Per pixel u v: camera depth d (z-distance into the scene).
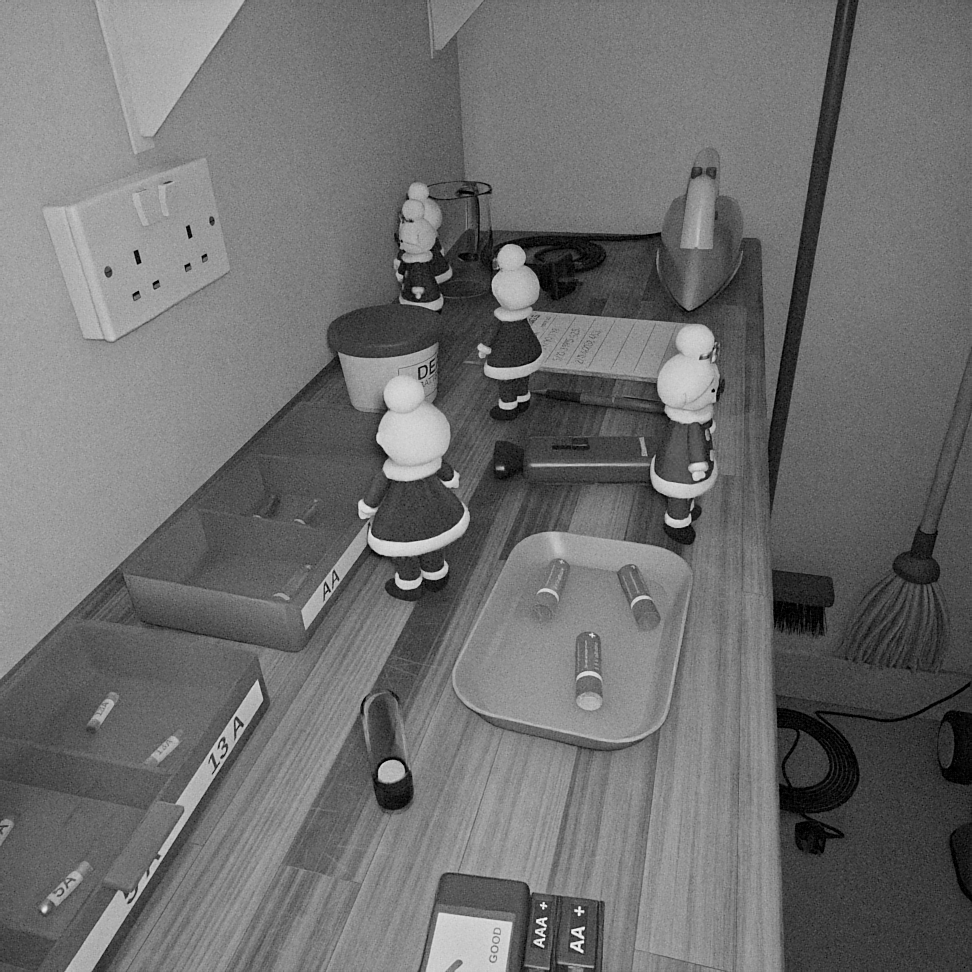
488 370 0.709
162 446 0.618
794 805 1.403
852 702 1.586
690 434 0.525
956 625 1.453
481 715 0.433
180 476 0.644
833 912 1.255
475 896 0.337
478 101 1.198
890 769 1.470
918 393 1.255
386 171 0.970
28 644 0.511
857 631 1.467
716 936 0.345
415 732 0.444
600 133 1.178
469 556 0.576
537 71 1.157
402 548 0.497
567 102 1.168
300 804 0.409
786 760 1.489
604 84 1.143
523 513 0.618
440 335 0.748
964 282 1.156
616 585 0.537
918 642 1.372
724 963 0.336
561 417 0.747
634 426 0.726
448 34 1.059
